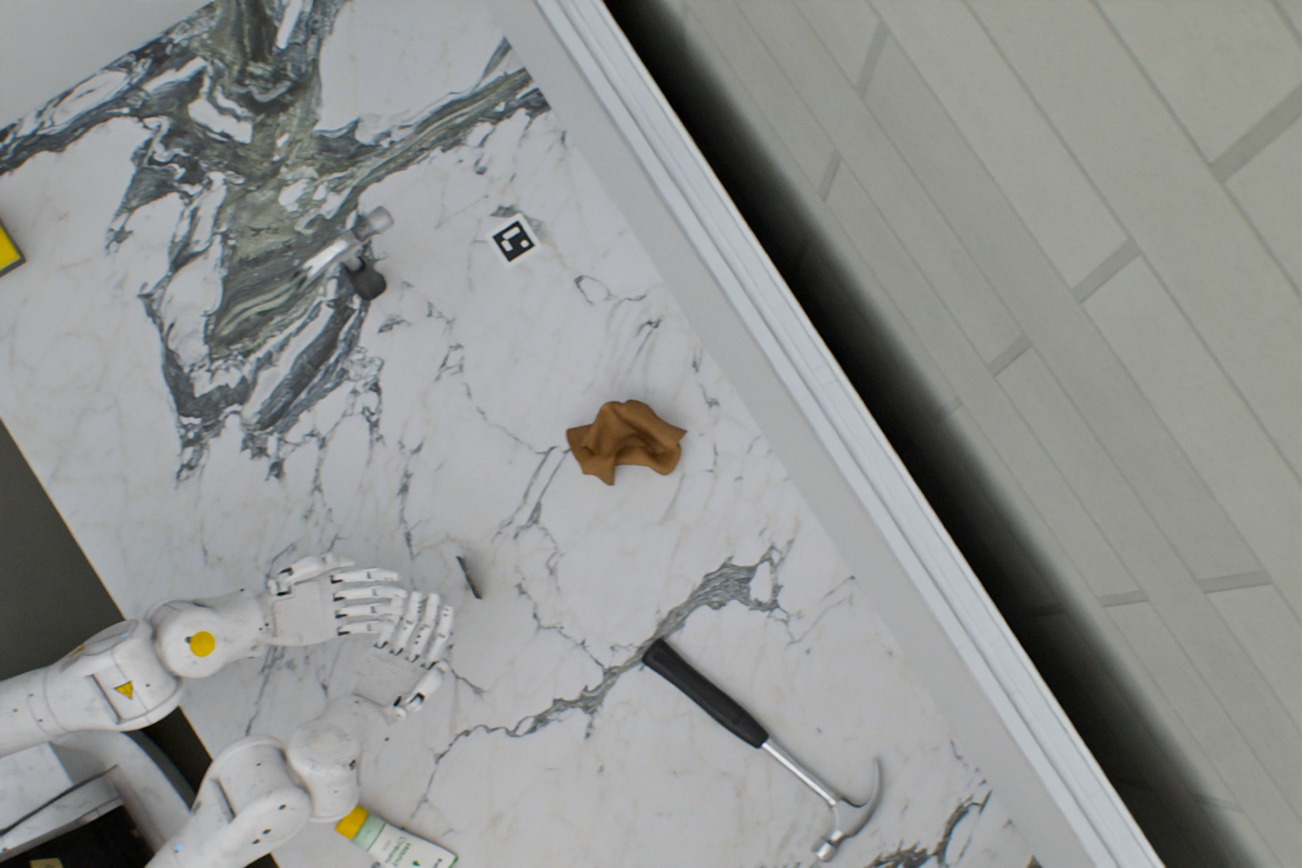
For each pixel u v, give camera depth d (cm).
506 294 323.1
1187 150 122.3
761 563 320.3
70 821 349.7
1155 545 184.1
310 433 321.6
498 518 320.8
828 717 318.8
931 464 258.3
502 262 323.5
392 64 325.6
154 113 325.0
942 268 192.7
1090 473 189.4
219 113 325.0
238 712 318.7
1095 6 121.6
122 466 321.2
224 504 320.8
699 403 322.0
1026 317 176.7
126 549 320.3
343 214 324.0
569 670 319.2
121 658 287.7
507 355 322.5
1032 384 188.7
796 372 226.1
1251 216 119.7
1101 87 128.6
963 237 179.4
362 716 290.4
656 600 319.9
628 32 265.7
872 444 225.6
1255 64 107.1
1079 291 158.5
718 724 318.7
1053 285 163.8
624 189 301.0
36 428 321.6
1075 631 240.3
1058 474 200.8
